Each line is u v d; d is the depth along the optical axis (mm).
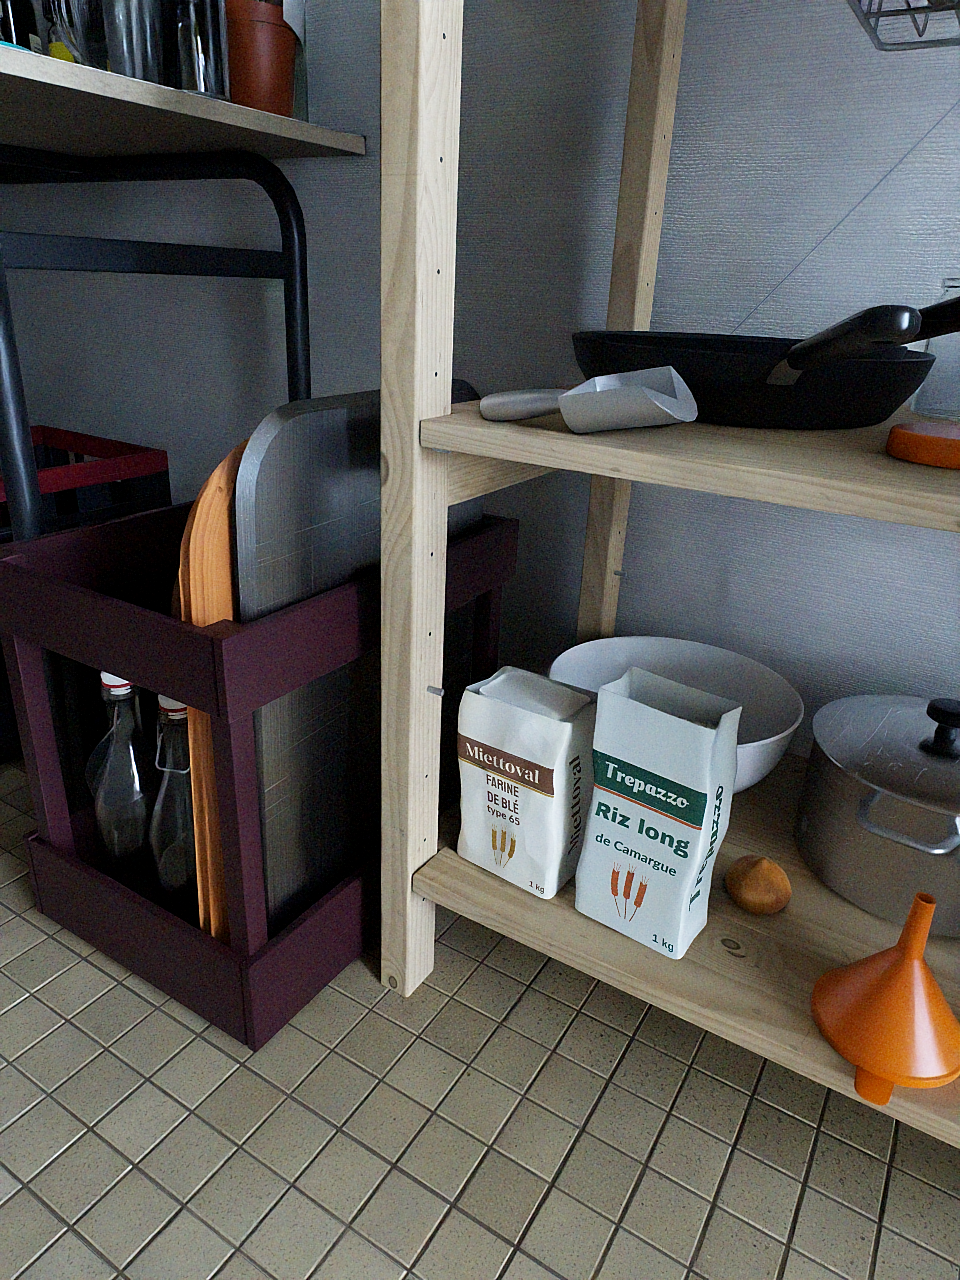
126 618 599
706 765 567
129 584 839
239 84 886
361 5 964
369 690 742
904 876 668
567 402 518
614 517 920
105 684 714
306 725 672
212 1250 567
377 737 776
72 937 825
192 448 1344
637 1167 634
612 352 616
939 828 642
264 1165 624
